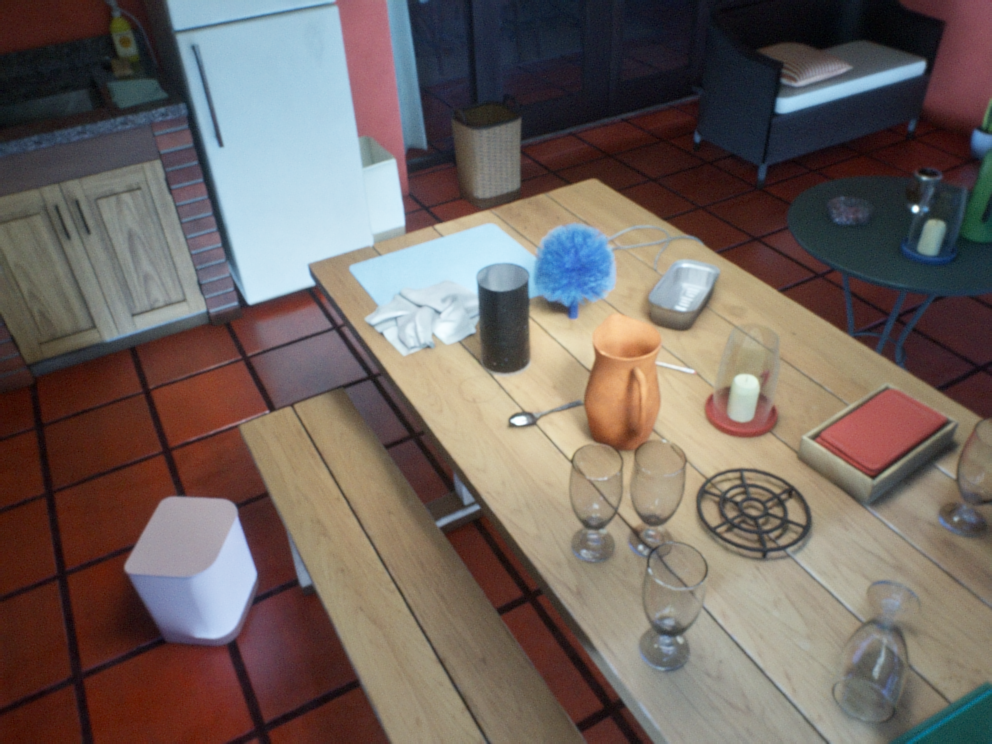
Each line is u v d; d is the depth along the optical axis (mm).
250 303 3162
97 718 1865
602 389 1335
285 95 2798
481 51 3987
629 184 3951
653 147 4291
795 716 1012
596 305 1767
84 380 2903
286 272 3166
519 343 1546
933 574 1170
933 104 4338
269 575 2172
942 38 4169
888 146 4177
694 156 4184
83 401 2807
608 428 1364
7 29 2819
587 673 1904
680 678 1061
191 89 2639
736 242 3458
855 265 1936
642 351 1378
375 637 1489
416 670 1431
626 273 1866
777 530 1229
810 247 2012
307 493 1787
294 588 2135
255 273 3103
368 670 1436
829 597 1148
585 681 1885
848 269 1925
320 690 1898
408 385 1577
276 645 2000
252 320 3159
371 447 1895
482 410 1507
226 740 1810
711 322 1696
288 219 3051
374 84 3590
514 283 1561
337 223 3161
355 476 1822
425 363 1630
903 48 4080
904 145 4170
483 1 3853
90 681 1943
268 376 2869
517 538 1262
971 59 4073
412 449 2536
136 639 2031
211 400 2777
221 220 3046
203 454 2563
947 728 985
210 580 1867
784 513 1251
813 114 3740
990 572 1168
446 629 1495
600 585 1185
